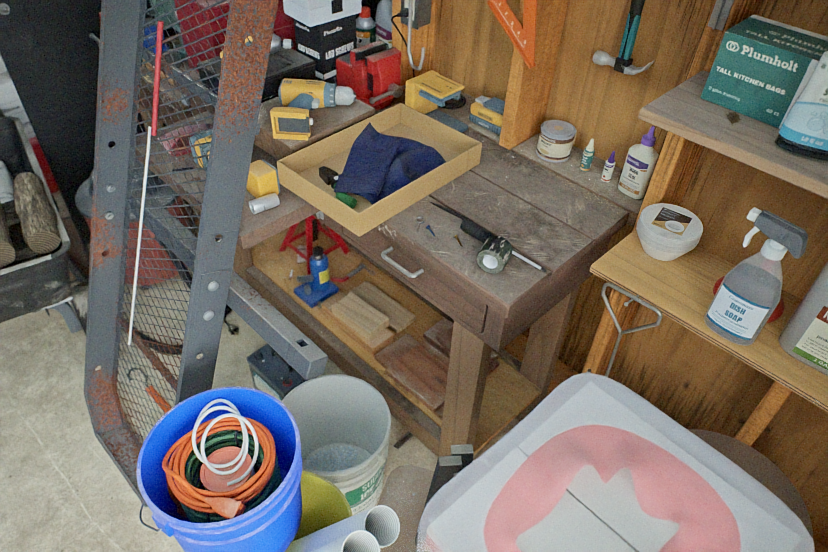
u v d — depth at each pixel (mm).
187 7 1677
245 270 2209
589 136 1555
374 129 1576
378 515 1223
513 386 1876
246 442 1266
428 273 1364
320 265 2032
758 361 1093
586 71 1475
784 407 1517
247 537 1177
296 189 1391
